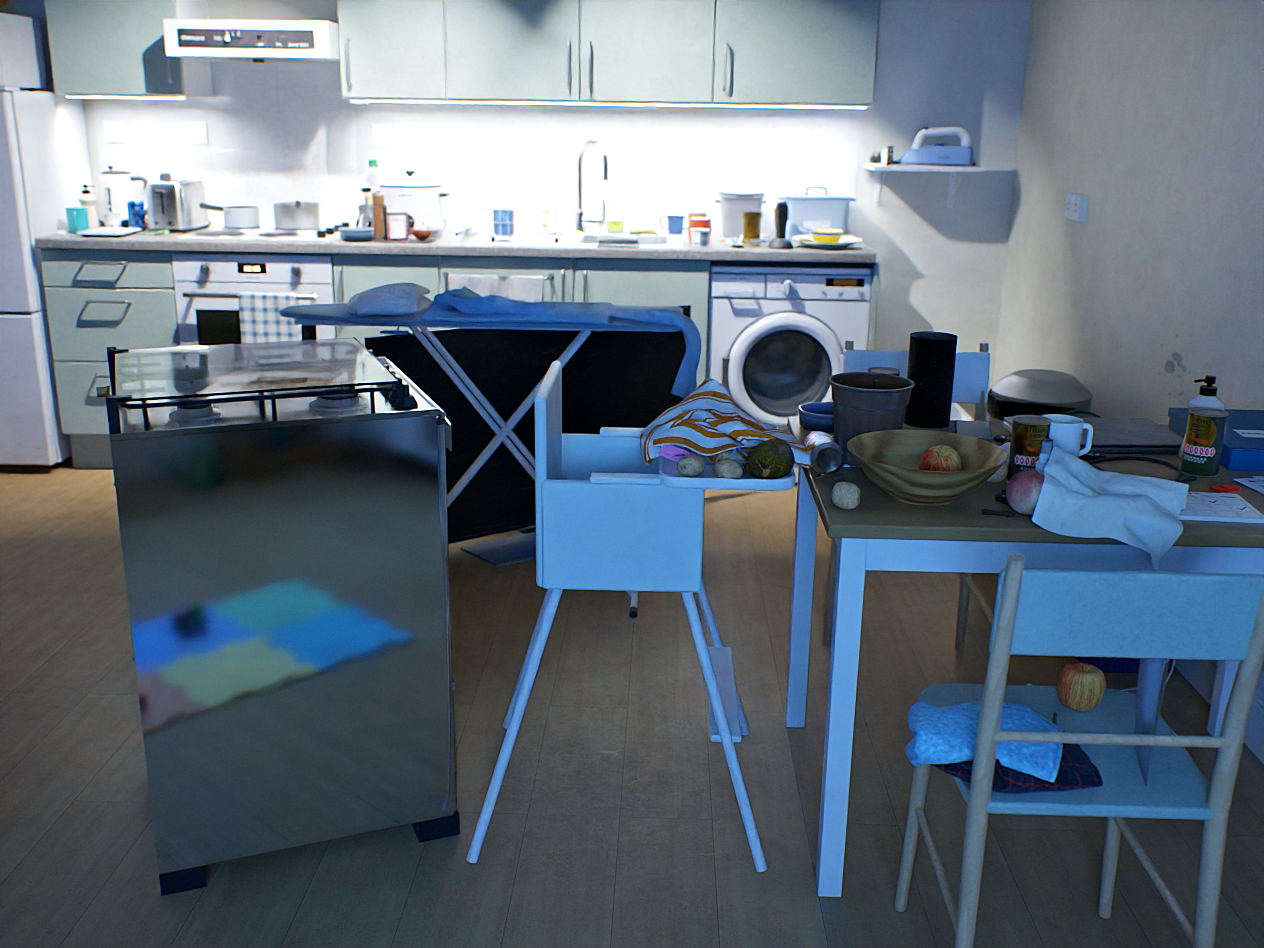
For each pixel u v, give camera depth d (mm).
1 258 4522
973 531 2030
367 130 4952
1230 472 2365
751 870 2349
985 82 4826
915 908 2244
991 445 2216
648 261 4496
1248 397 2908
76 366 4683
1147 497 2065
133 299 4601
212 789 2229
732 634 3405
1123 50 3762
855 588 2096
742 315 4561
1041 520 2026
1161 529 2015
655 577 2283
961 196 4954
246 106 4941
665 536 2259
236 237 4579
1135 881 2332
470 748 2781
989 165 4916
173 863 2239
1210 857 1763
